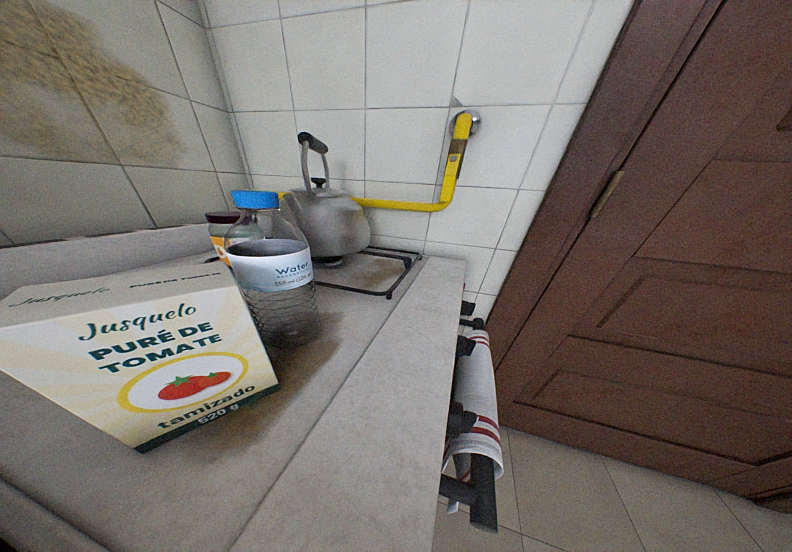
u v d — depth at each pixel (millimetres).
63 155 304
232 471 121
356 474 119
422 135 401
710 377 499
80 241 297
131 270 345
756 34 256
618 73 290
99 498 108
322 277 372
